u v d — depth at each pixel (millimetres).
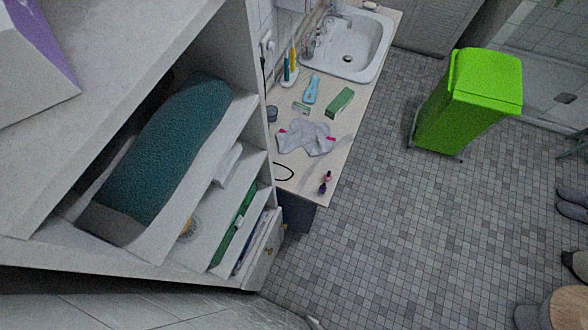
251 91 503
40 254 206
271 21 1154
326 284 1787
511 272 1808
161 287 529
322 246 1890
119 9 271
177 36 255
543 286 1771
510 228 1932
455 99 1584
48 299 242
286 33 1371
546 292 1755
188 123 401
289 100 1364
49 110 219
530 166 2137
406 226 1944
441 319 1696
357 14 1619
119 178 358
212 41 431
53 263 220
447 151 2132
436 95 1898
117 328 252
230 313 616
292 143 1255
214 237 607
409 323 1688
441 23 2316
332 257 1859
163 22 263
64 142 206
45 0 278
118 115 226
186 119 400
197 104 412
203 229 615
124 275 318
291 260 1853
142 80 236
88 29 259
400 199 2032
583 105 2333
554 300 1333
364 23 1644
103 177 433
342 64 1624
